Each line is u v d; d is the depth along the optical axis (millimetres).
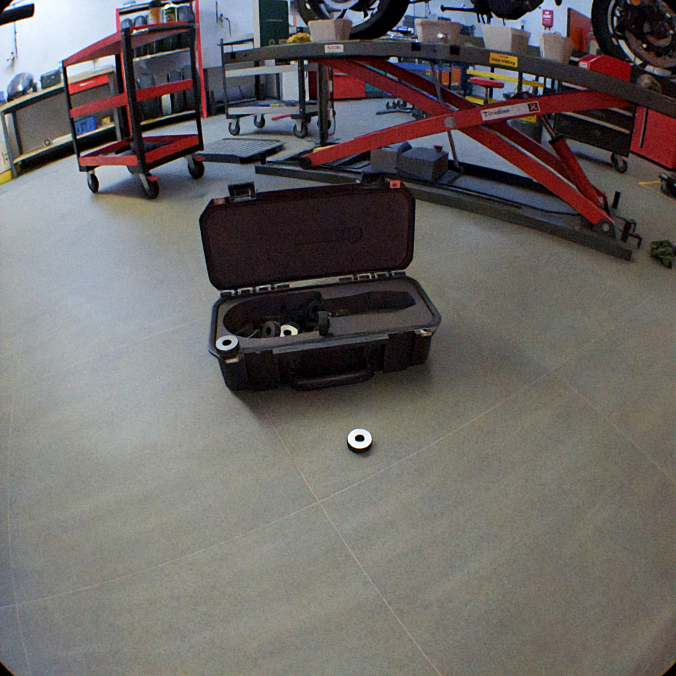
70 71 3260
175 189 1925
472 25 4947
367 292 910
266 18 1492
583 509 583
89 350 938
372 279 940
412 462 694
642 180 2495
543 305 1061
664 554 473
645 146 3320
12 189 2757
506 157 1444
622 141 2362
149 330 998
